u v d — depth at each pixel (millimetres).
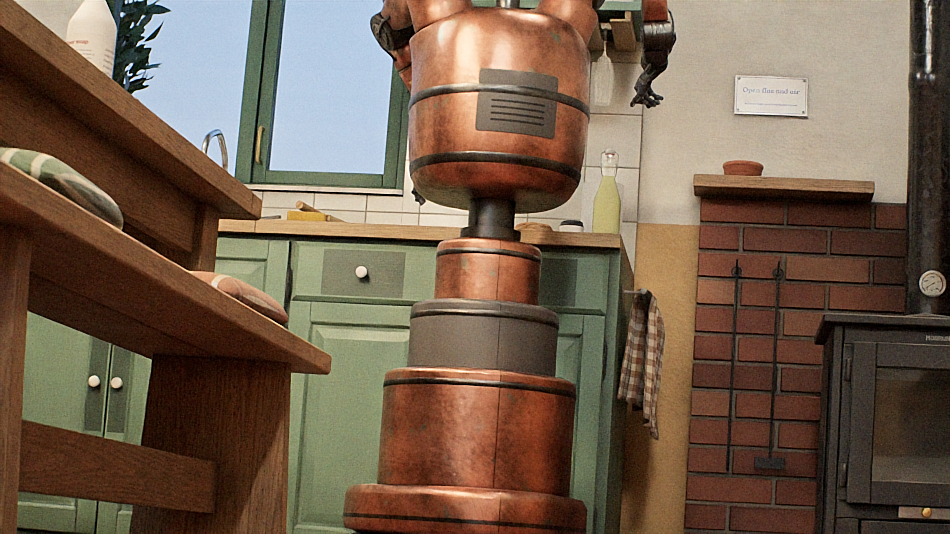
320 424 4106
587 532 3979
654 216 4716
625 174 4738
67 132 2440
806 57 4735
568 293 4080
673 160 4735
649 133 4757
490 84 3470
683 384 4628
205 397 2716
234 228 4204
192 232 3041
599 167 4751
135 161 2731
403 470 3405
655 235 4706
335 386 4117
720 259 4640
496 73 3475
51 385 4211
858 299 4572
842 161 4673
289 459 4100
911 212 4199
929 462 4164
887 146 4664
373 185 4960
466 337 3440
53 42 2184
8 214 1550
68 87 2299
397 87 5000
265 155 5018
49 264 1843
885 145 4665
